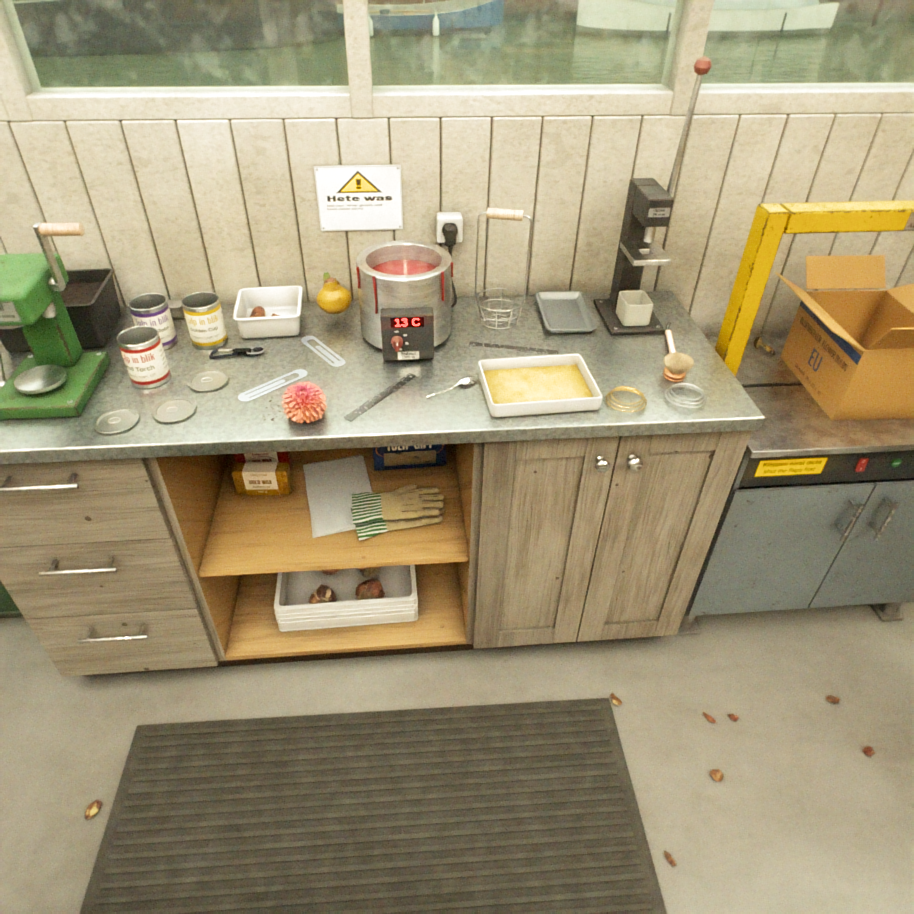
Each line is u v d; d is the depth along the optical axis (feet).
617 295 5.776
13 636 6.719
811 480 5.540
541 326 5.672
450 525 5.922
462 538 5.804
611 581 5.859
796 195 5.759
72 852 5.219
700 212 5.780
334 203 5.453
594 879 5.090
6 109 4.845
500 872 5.119
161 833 5.310
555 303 5.968
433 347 5.136
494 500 5.114
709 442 4.930
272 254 5.691
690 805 5.544
